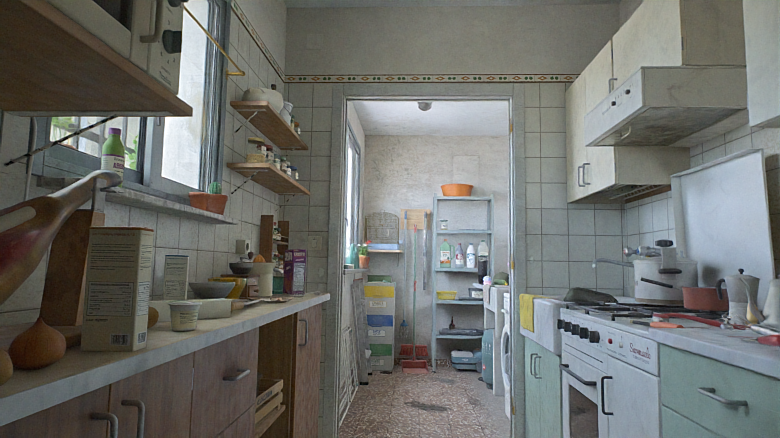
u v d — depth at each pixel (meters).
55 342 0.644
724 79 1.607
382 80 2.955
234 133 2.168
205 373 1.117
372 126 5.053
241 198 2.283
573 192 2.707
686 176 2.072
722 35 1.620
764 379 0.872
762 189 1.625
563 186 2.841
